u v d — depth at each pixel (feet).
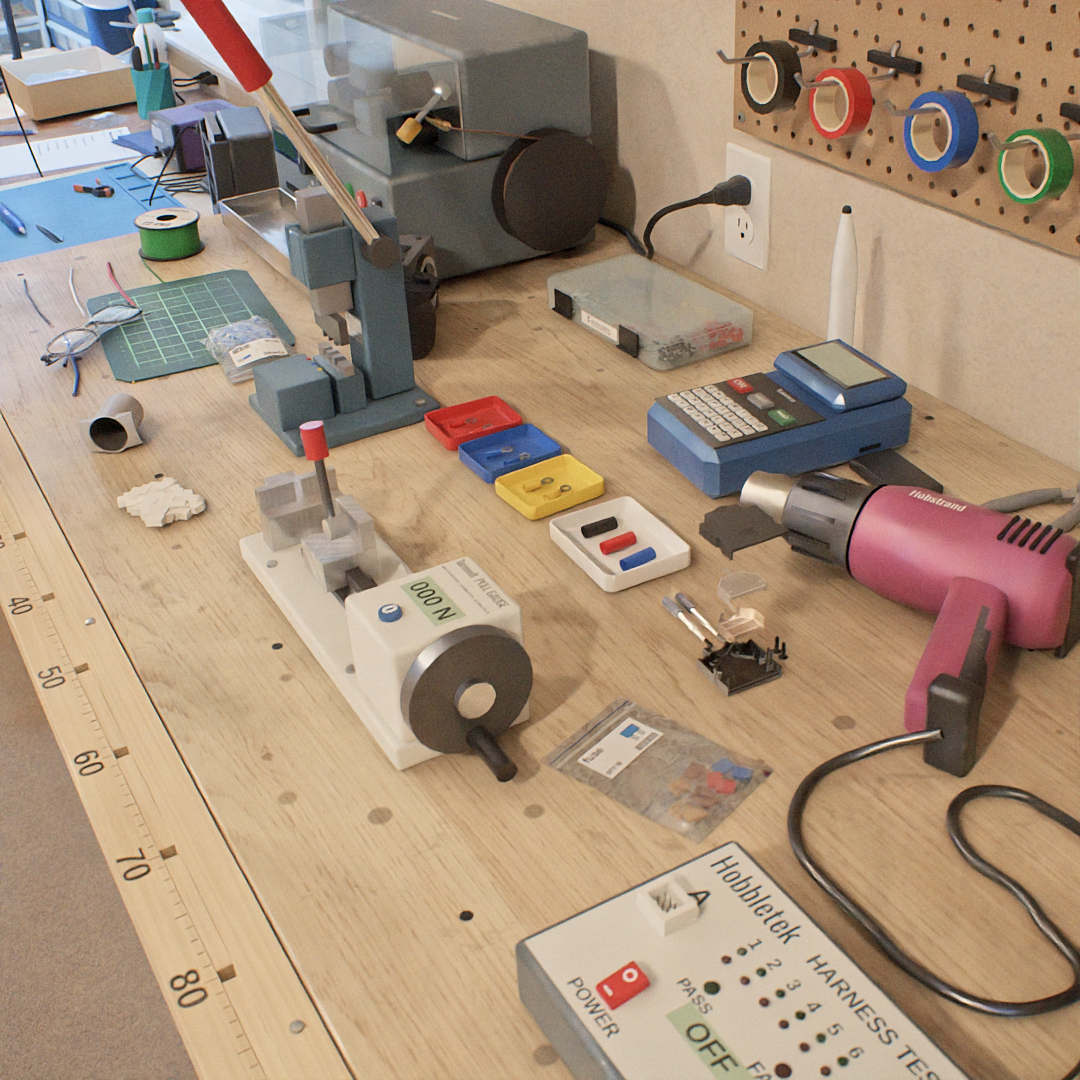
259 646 3.038
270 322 4.514
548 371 4.154
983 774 2.580
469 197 4.646
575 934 2.123
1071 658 2.861
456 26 4.749
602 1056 1.936
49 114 8.857
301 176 5.204
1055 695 2.763
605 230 5.170
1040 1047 2.065
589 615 3.077
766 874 2.213
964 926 2.273
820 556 3.099
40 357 4.436
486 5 5.033
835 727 2.715
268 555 3.243
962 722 2.488
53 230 6.871
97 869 6.586
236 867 2.470
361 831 2.534
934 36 3.441
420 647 2.551
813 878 2.362
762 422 3.488
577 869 2.428
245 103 8.855
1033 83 3.215
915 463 3.580
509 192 4.594
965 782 2.564
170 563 3.344
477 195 4.658
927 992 2.164
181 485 3.616
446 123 4.482
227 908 2.387
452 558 3.302
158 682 2.944
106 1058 5.656
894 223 3.904
